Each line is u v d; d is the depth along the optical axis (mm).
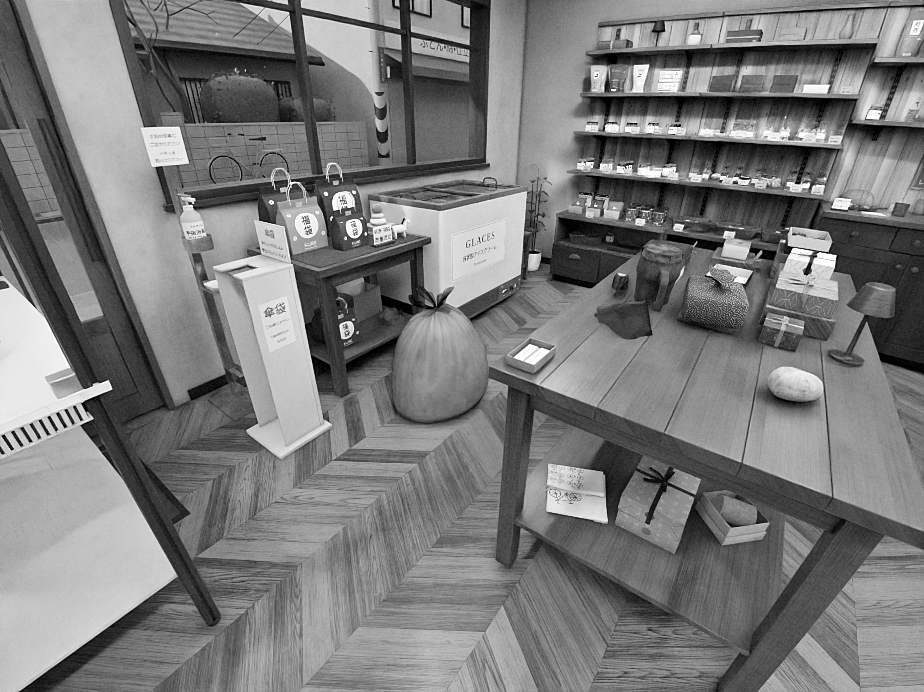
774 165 2795
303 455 1761
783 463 703
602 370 967
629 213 3167
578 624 1172
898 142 2384
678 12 2792
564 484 1309
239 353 1700
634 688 1031
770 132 2552
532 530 1181
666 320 1216
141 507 893
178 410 2015
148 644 1097
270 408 1902
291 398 1723
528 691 1027
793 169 2740
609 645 1122
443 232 2353
